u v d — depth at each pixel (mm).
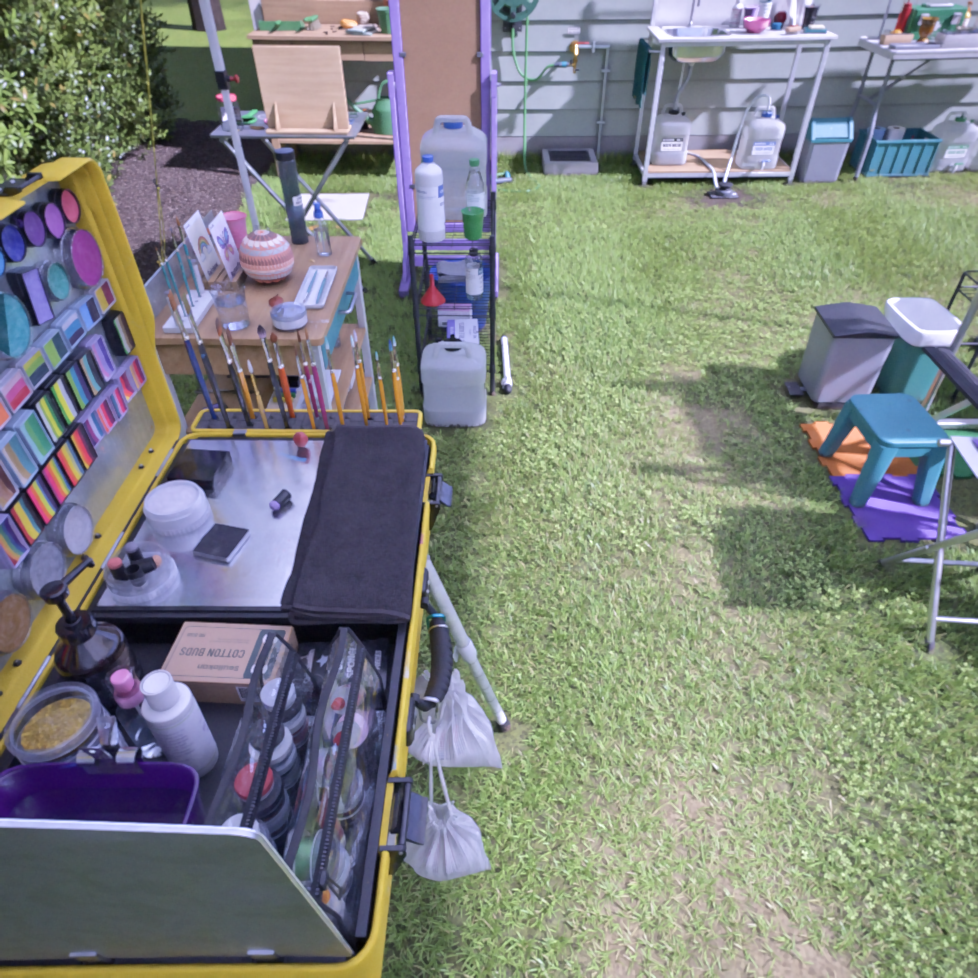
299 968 565
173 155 5106
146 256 3738
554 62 4646
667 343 3040
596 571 1995
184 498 949
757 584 1993
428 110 3051
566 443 2494
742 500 2259
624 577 2013
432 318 3203
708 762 1591
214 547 911
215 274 1762
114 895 420
